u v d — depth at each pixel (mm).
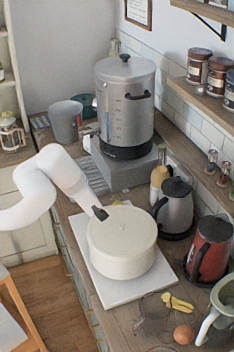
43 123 2016
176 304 1047
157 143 1621
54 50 1939
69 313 1979
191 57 1082
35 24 1795
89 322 1239
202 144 1416
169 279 1112
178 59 1422
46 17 1794
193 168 1338
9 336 1528
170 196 1185
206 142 1382
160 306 1059
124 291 1080
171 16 1363
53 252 2339
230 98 952
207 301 1063
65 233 1326
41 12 1764
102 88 1299
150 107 1367
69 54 1992
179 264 1146
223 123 936
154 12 1490
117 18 1932
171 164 1455
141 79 1249
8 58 1842
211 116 985
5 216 727
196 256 971
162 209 1230
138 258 1059
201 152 1426
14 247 2130
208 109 991
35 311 1986
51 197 755
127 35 1844
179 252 1236
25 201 725
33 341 1609
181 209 1206
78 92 2174
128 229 1127
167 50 1489
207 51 1086
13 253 2158
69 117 1719
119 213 1188
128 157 1460
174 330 986
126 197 1486
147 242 1081
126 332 988
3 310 1649
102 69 1276
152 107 1387
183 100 1467
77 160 1673
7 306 1776
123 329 996
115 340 966
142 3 1552
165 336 971
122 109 1314
